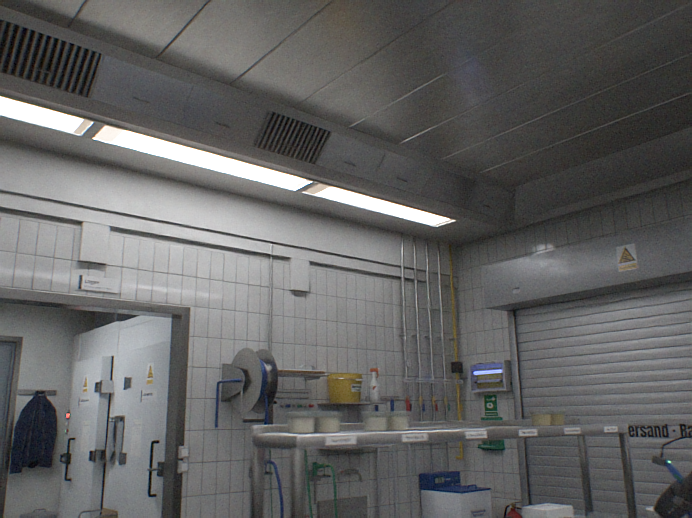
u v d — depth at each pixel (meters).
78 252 3.949
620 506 4.592
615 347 4.793
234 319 4.556
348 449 4.971
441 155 4.747
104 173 4.094
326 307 5.112
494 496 5.492
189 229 4.431
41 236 3.829
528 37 3.293
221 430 4.322
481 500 5.119
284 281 4.900
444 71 3.599
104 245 4.027
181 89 3.602
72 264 3.912
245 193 4.692
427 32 3.234
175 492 4.031
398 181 4.766
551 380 5.170
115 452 5.972
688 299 4.436
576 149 4.680
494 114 4.119
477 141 4.516
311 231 5.092
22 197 3.770
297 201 4.881
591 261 4.709
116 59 3.349
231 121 3.857
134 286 4.134
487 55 3.450
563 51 3.423
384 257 5.557
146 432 5.263
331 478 4.815
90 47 3.254
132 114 3.549
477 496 5.099
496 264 5.386
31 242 3.786
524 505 5.169
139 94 3.508
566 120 4.219
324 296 5.122
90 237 3.980
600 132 4.406
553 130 4.364
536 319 5.364
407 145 4.564
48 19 3.079
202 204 4.507
